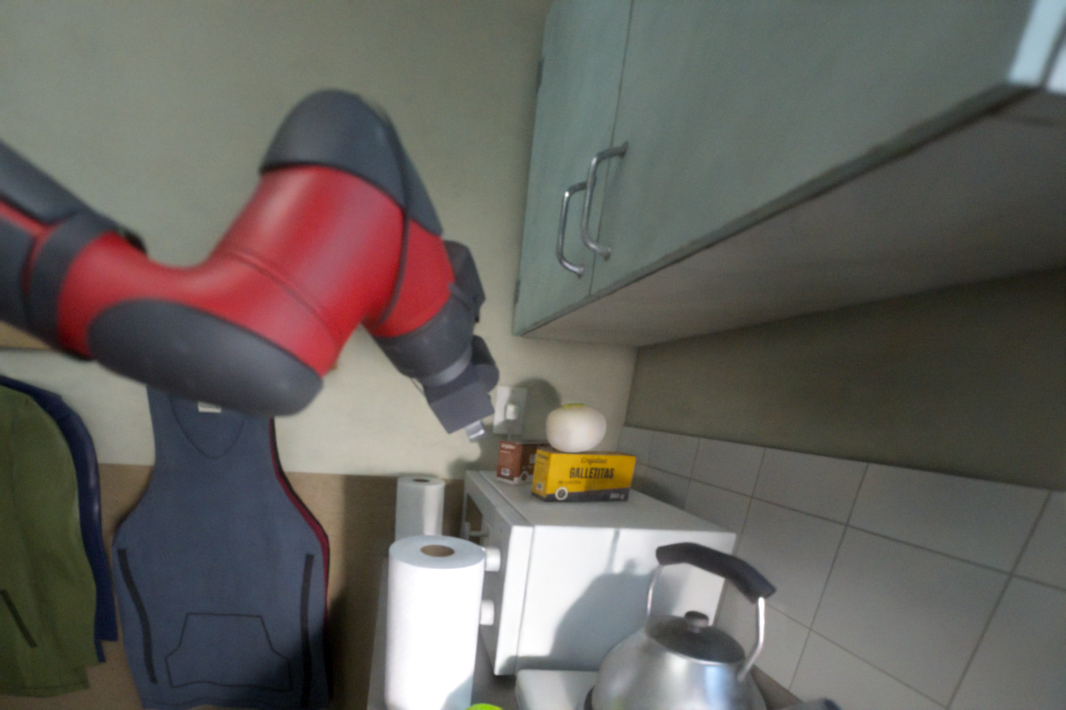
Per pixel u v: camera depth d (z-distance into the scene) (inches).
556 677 22.72
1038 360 15.02
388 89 33.42
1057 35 7.01
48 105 31.95
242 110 33.02
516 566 23.55
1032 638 14.71
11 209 7.51
